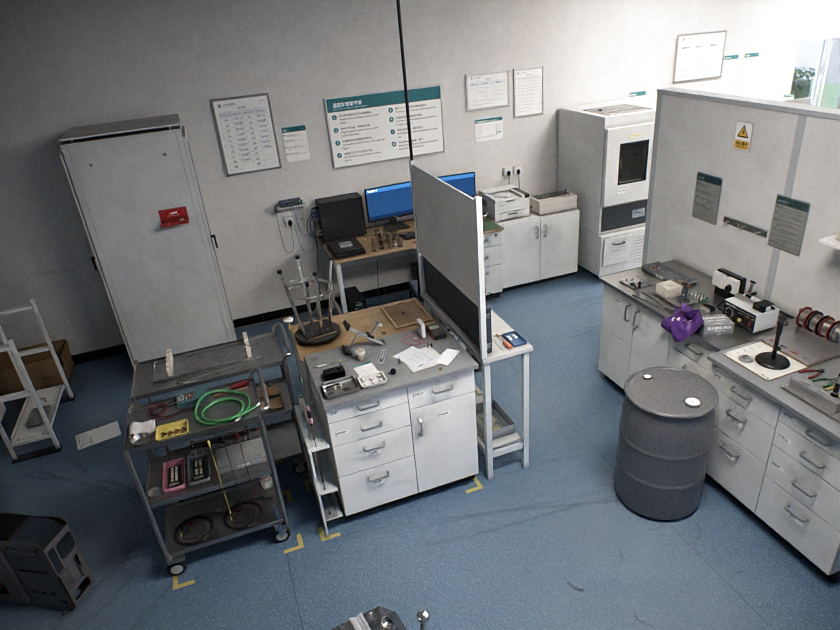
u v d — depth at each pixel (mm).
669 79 6428
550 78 5937
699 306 3734
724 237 3913
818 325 3210
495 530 3367
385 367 3303
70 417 4655
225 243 5469
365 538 3382
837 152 3066
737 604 2847
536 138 6153
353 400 3069
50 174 4747
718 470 3409
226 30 4777
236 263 5580
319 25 5004
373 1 5076
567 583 3026
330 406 3034
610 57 6074
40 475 4057
